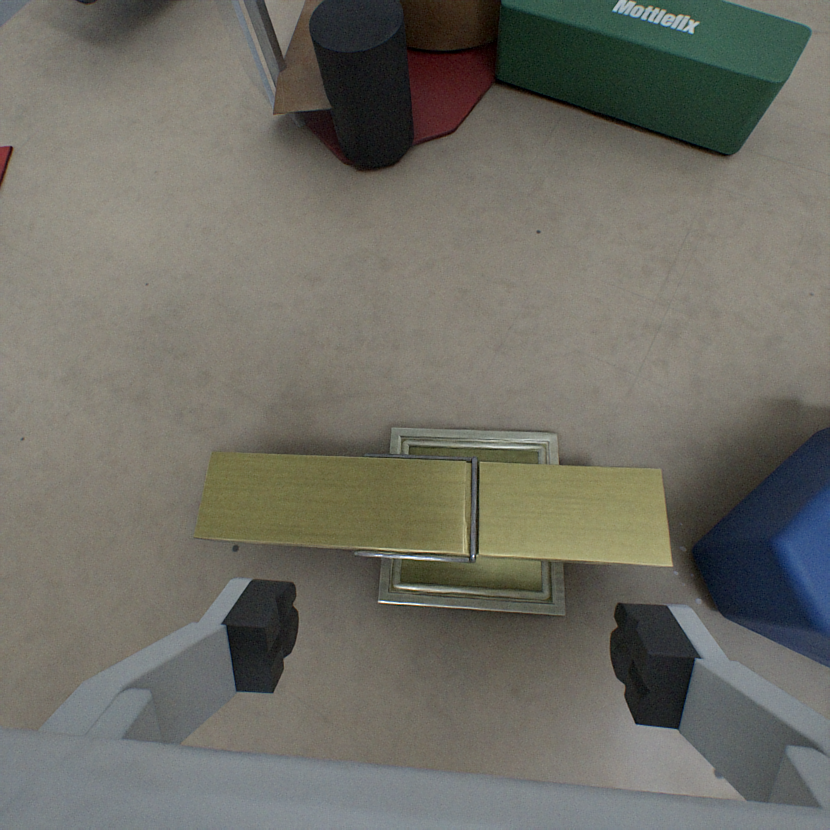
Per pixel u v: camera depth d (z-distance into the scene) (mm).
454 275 200
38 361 205
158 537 174
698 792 135
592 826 50
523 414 177
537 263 199
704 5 190
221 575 167
